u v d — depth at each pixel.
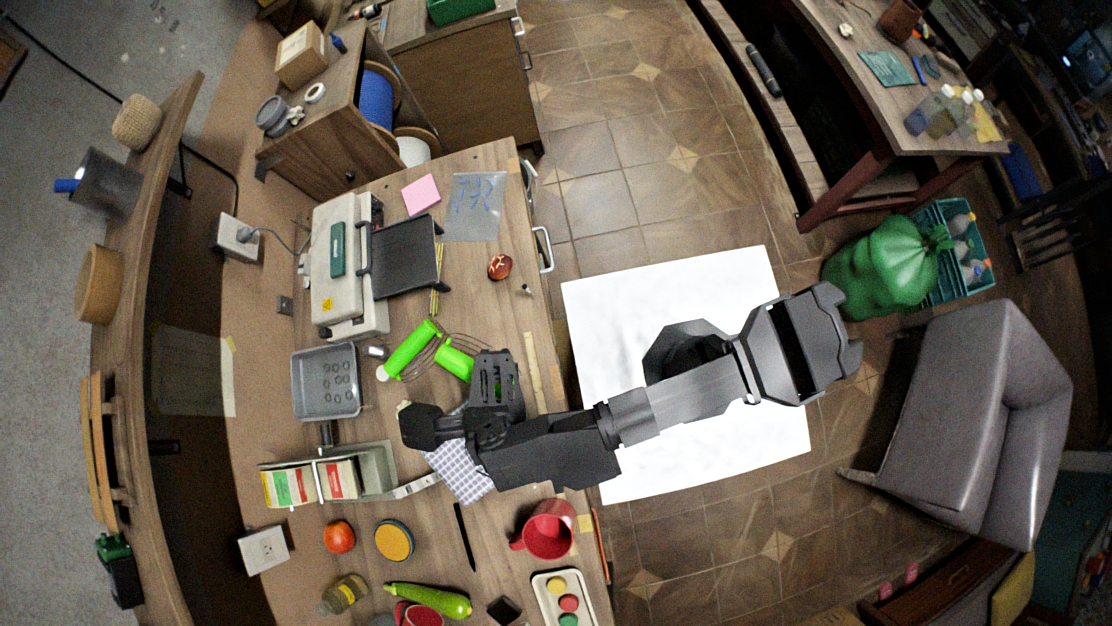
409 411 0.378
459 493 0.584
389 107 0.873
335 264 0.605
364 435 0.681
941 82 0.767
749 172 1.552
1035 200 1.014
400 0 0.927
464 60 1.016
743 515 1.309
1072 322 1.172
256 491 0.519
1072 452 0.908
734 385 0.314
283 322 0.720
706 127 1.609
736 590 1.249
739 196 1.536
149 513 0.194
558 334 1.120
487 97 1.212
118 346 0.225
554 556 0.534
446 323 0.705
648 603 1.277
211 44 0.443
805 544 1.254
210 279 0.513
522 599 0.602
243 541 0.416
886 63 0.780
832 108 1.371
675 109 1.639
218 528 0.399
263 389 0.617
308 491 0.508
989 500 0.770
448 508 0.644
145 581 0.176
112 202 0.224
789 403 0.303
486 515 0.637
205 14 0.395
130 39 0.224
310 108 0.633
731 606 1.236
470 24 0.877
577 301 0.793
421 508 0.647
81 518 0.153
